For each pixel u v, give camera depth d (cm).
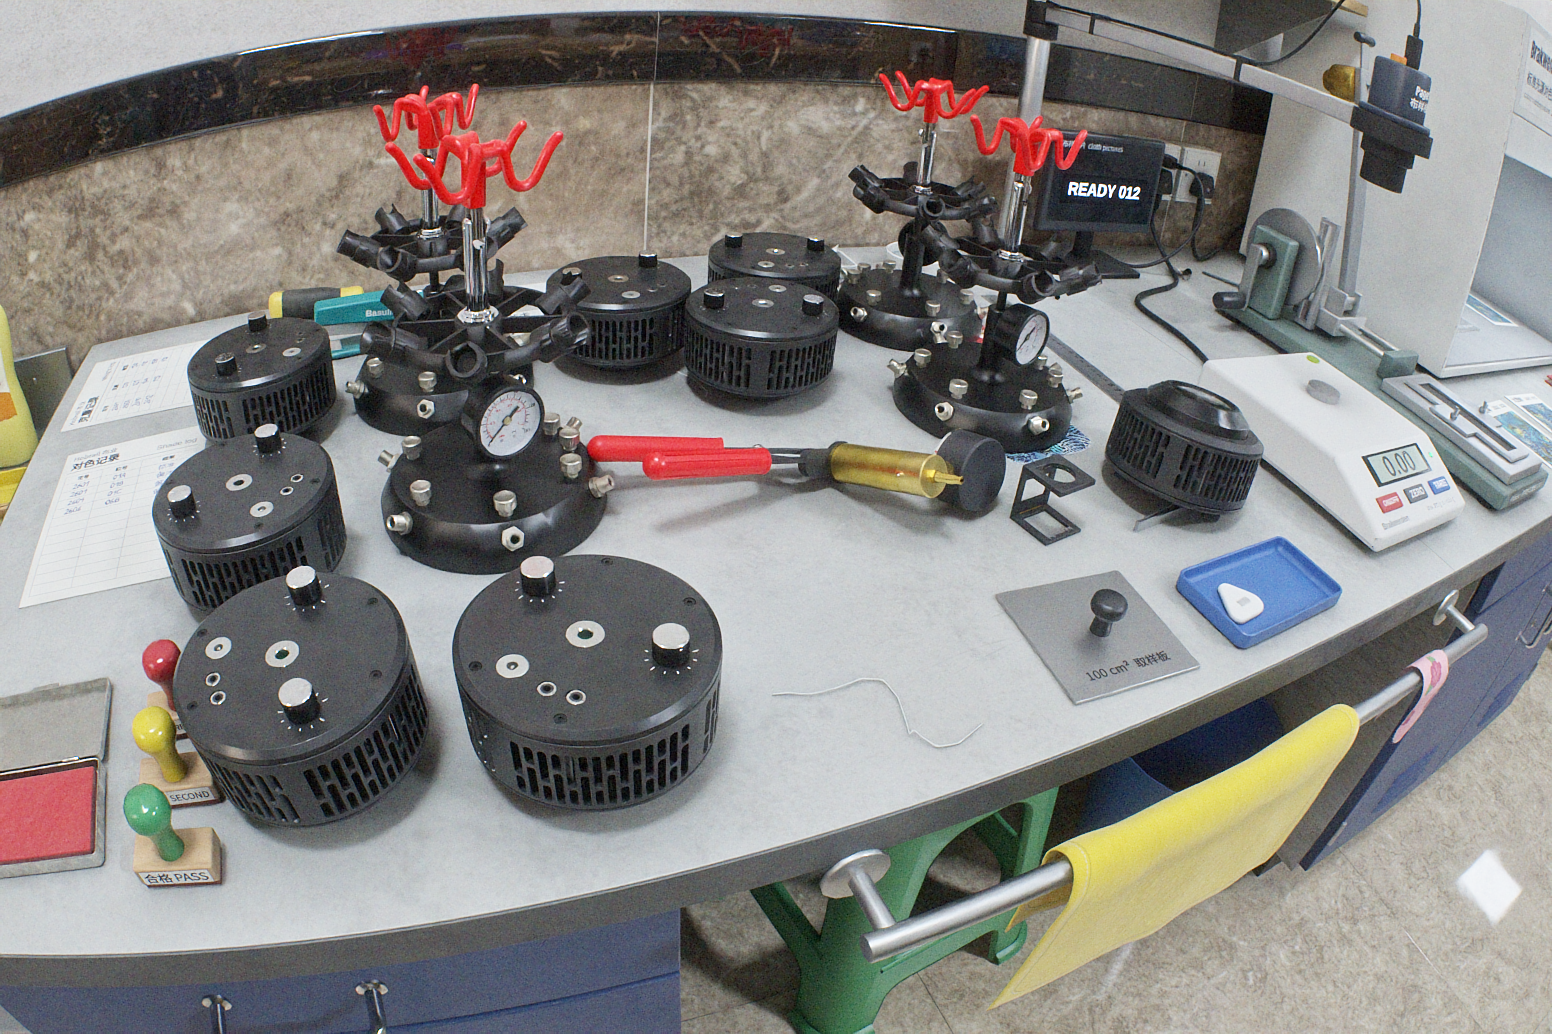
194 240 79.4
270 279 85.8
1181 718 51.2
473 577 55.0
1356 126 55.8
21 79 60.6
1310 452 69.4
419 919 35.4
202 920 32.4
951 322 87.1
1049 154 104.5
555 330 51.6
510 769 38.6
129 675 43.7
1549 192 120.0
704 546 59.7
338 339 79.6
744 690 49.5
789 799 43.6
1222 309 107.3
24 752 36.4
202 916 32.6
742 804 43.1
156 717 35.2
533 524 55.7
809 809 43.2
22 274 70.6
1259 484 73.0
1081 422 78.7
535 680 38.6
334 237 86.6
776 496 65.1
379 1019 39.5
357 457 64.8
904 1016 109.0
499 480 58.5
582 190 95.4
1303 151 114.4
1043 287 67.1
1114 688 51.0
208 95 71.1
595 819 41.5
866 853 44.1
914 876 90.9
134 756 39.1
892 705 49.4
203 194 77.3
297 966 33.7
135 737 34.4
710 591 56.1
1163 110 116.3
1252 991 109.7
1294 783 52.2
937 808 44.6
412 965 41.4
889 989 103.3
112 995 34.6
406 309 54.4
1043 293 65.2
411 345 50.8
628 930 46.2
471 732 40.1
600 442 61.3
